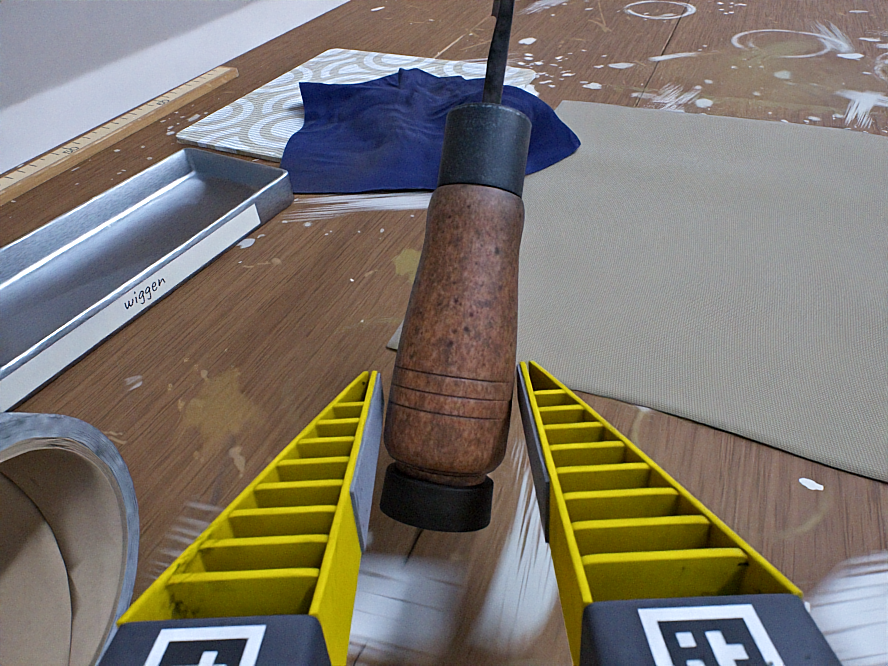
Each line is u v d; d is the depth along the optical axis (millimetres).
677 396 245
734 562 104
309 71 562
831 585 186
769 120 441
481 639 179
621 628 91
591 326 280
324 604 103
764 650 86
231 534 126
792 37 578
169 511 218
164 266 306
